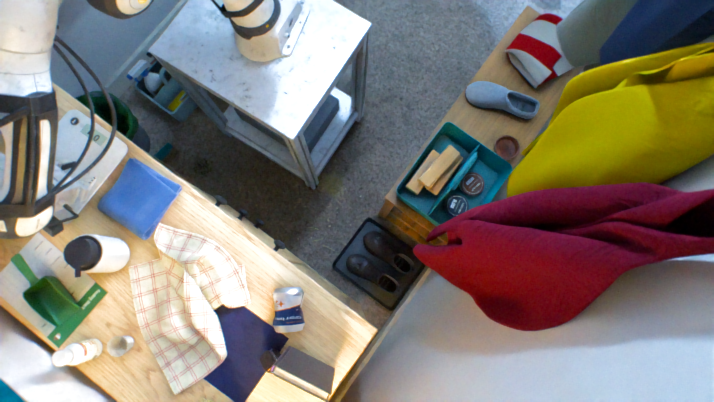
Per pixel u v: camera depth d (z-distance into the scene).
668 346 0.377
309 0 1.214
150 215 0.975
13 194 0.648
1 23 0.536
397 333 1.507
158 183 0.986
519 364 0.592
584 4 1.099
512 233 0.569
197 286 0.945
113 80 1.827
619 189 0.447
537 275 0.588
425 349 1.058
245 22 1.026
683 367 0.349
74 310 0.952
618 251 0.417
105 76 1.795
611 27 1.055
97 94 1.669
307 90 1.172
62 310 0.952
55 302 0.954
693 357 0.347
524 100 1.451
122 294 0.963
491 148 1.441
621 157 0.553
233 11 0.991
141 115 1.908
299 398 0.936
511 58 1.479
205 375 0.933
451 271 0.924
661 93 0.496
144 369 0.939
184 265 0.949
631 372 0.396
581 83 0.679
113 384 0.933
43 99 0.604
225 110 1.920
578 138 0.660
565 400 0.454
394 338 1.496
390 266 1.826
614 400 0.392
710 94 0.436
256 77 1.175
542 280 0.589
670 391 0.345
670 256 0.364
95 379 0.933
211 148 1.891
